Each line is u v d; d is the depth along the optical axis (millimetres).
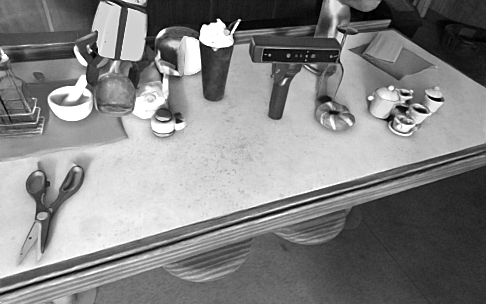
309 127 973
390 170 880
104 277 632
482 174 2098
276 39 843
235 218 716
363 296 1443
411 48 1443
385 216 1771
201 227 691
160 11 2765
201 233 691
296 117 1001
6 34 2455
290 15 3268
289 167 845
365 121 1025
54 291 599
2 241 623
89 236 649
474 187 2007
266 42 825
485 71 3135
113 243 644
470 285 1542
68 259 613
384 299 1444
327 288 1450
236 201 748
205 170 805
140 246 646
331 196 809
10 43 2498
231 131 921
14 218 658
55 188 719
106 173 764
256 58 831
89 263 612
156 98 871
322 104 1030
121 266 631
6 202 682
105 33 667
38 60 1058
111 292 1335
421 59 1373
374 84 1190
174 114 927
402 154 932
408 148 954
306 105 1052
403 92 1112
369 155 913
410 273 1548
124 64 894
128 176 765
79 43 657
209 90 983
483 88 1256
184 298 1350
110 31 670
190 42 1028
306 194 788
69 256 616
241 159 846
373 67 1281
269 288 1419
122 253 633
